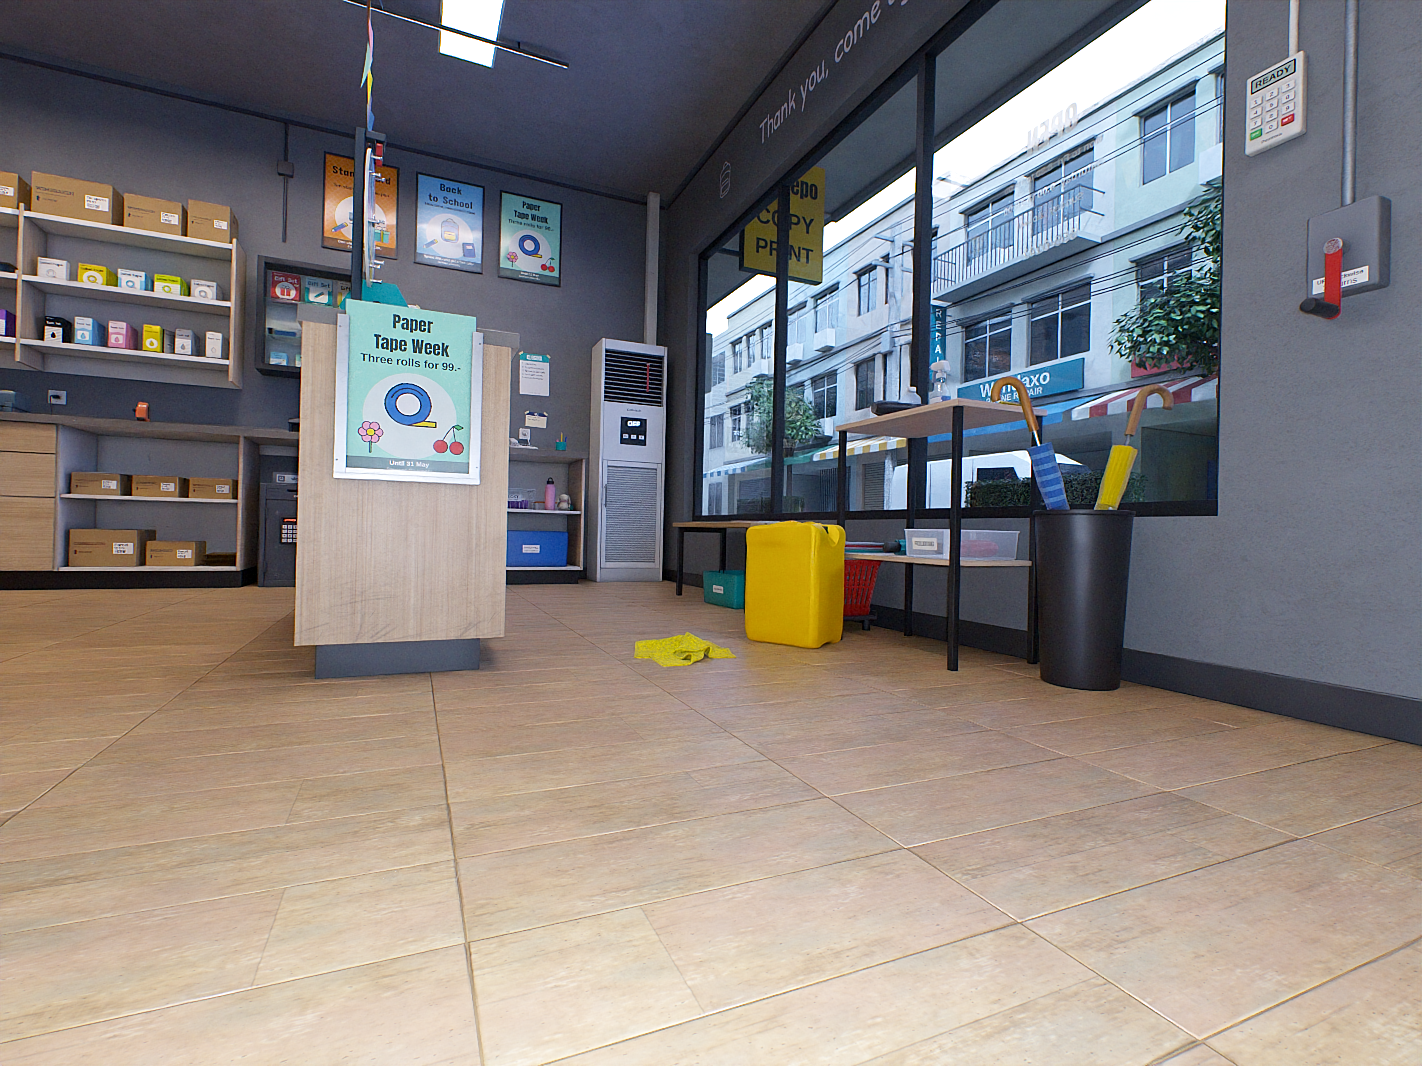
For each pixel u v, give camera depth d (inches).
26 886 27.21
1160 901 28.07
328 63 149.84
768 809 36.48
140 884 27.56
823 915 26.46
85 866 28.87
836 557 91.21
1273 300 60.51
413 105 164.16
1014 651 85.16
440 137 177.45
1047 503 69.31
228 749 44.00
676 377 197.71
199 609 112.11
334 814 34.58
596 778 40.38
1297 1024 21.04
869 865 30.55
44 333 148.58
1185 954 24.50
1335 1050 20.00
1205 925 26.39
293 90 159.51
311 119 169.67
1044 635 70.04
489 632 69.21
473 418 67.89
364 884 27.94
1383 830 35.60
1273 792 40.69
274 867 29.16
